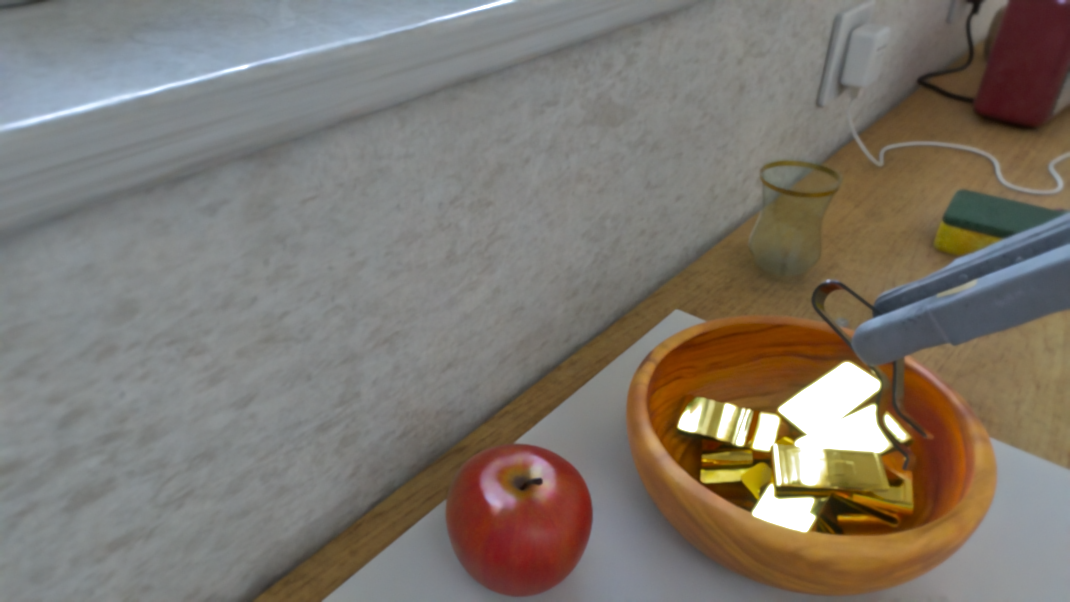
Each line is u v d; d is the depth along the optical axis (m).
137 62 0.256
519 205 0.414
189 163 0.246
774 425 0.391
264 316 0.307
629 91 0.459
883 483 0.345
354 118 0.294
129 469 0.284
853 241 0.630
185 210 0.264
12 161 0.206
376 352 0.367
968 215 0.600
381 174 0.328
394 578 0.354
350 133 0.307
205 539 0.326
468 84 0.349
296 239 0.305
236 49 0.270
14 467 0.250
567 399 0.460
